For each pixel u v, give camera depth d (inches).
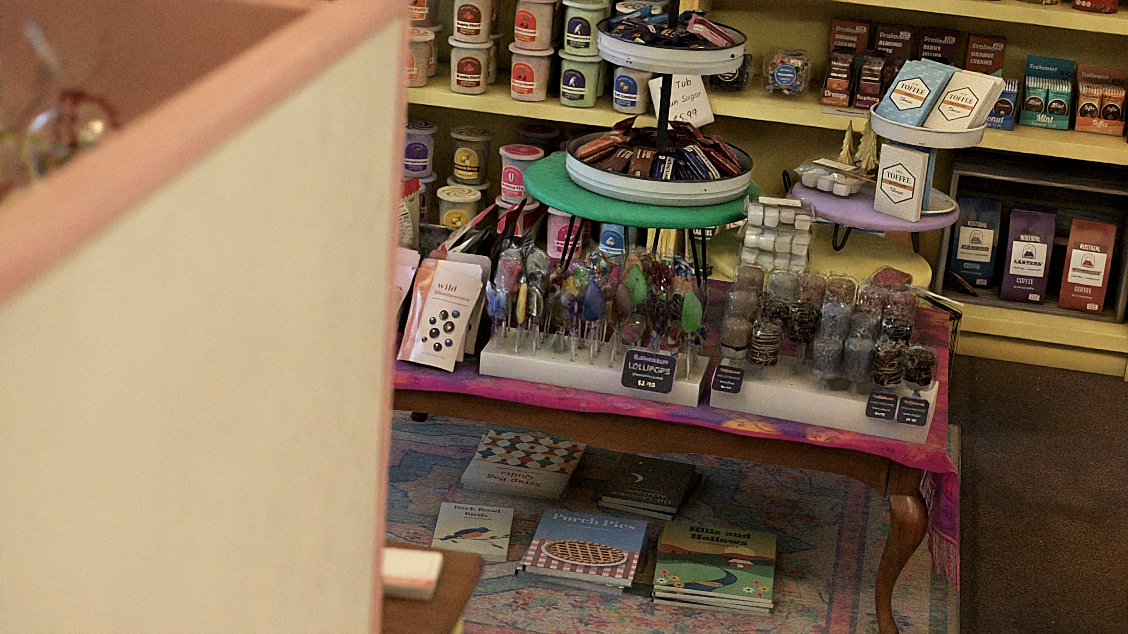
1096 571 163.89
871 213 157.27
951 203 160.72
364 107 52.81
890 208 157.16
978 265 212.79
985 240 212.17
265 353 47.05
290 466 50.50
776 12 213.55
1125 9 198.58
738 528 165.83
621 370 147.83
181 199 39.95
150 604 41.39
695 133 167.36
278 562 50.60
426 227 169.41
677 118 203.55
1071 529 171.10
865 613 153.60
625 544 158.17
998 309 209.11
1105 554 167.00
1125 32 194.03
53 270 34.16
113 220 36.32
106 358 37.12
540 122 222.48
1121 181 206.90
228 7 56.17
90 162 37.18
